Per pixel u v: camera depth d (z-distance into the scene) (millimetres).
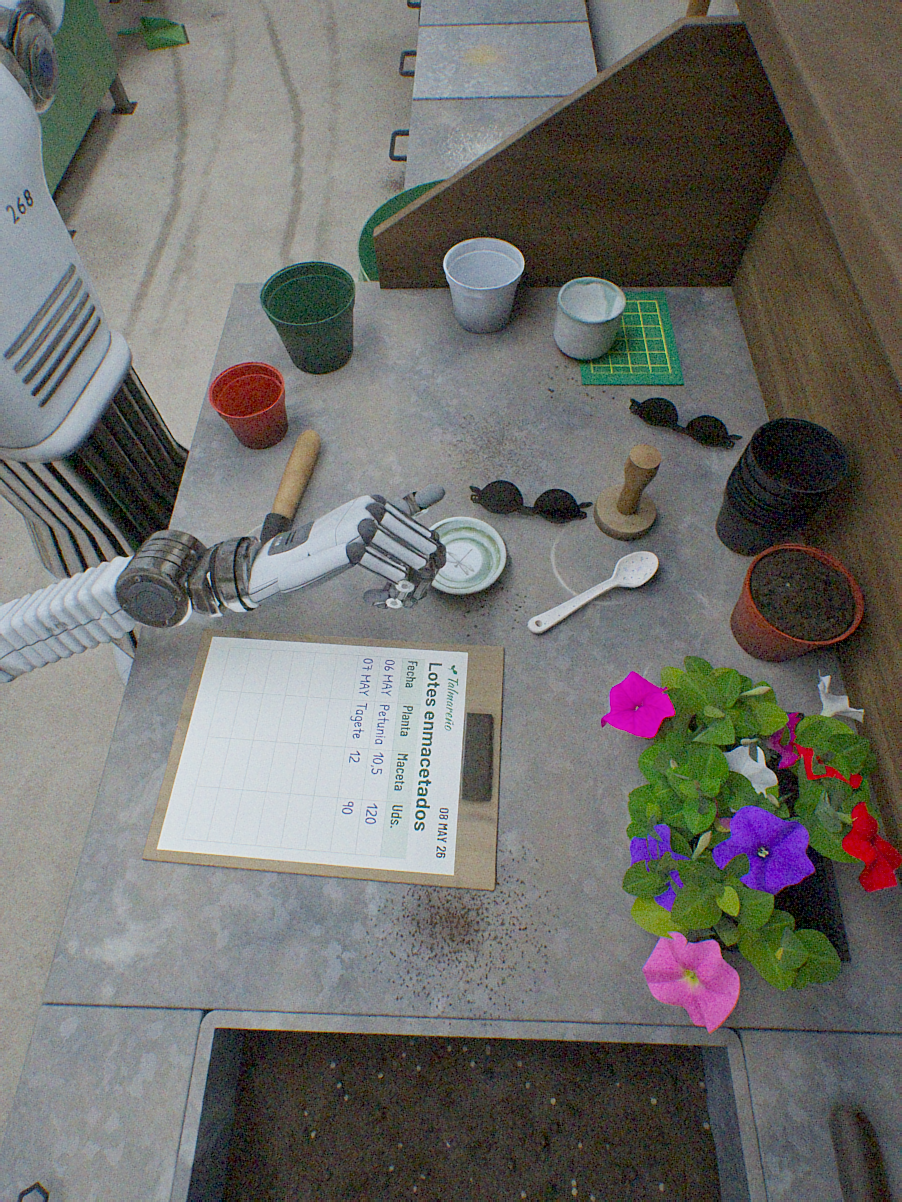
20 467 792
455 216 826
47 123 2330
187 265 2367
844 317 628
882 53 325
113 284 2329
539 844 565
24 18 618
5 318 640
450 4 1816
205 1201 493
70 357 746
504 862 559
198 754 608
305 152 2704
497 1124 542
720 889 440
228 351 873
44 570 1755
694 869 443
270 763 602
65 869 1389
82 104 2537
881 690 567
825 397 660
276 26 3265
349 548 492
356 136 2751
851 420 615
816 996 505
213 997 517
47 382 718
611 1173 512
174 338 2181
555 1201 512
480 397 818
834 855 463
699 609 668
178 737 616
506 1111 542
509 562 702
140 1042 504
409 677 638
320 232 2437
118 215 2531
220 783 594
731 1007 426
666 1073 538
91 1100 488
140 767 608
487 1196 522
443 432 792
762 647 612
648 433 782
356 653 652
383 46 3130
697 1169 506
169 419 2005
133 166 2694
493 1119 542
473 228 840
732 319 873
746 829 458
